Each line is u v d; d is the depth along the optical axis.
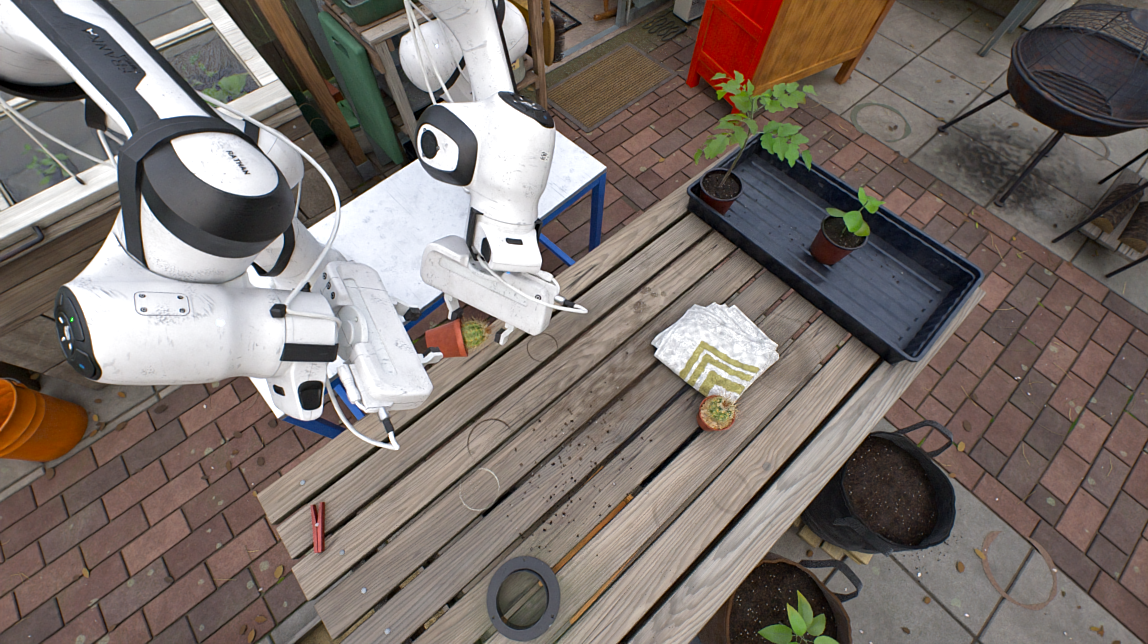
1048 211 1.979
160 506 1.436
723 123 0.685
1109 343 1.697
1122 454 1.512
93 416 1.559
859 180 2.056
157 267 0.348
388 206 1.084
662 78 2.355
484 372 0.797
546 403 0.773
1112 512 1.431
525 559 0.667
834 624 1.019
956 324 0.841
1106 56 1.810
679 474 0.721
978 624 1.298
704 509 0.698
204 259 0.346
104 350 0.300
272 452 1.513
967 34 2.559
